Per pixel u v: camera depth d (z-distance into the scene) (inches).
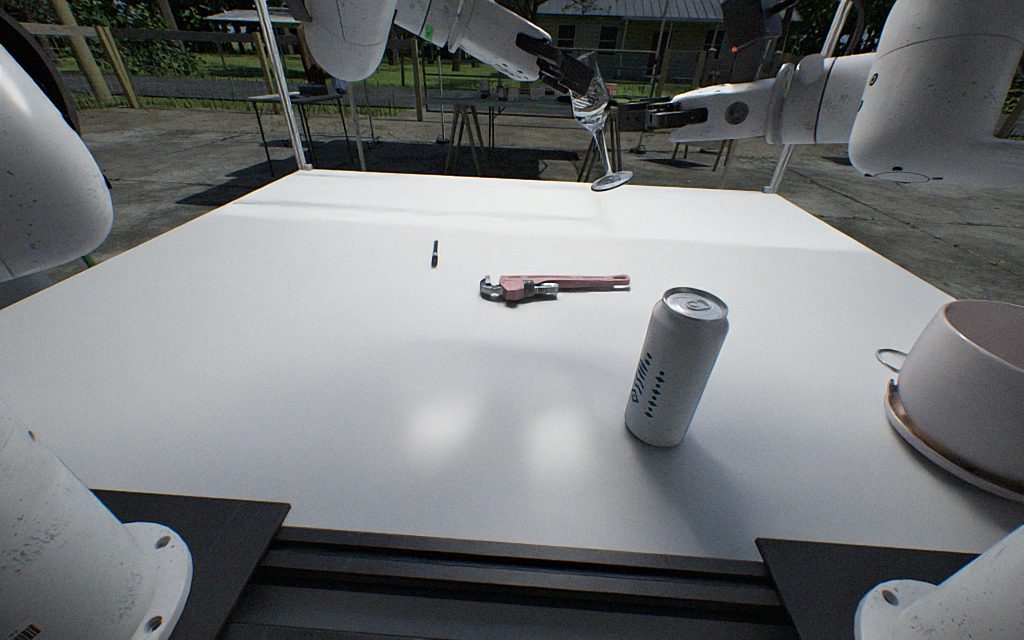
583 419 17.18
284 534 11.58
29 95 5.66
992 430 13.51
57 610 7.50
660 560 11.34
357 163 177.48
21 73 5.86
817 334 23.29
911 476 15.33
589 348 21.40
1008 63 9.55
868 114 11.14
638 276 28.75
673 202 44.23
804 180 179.72
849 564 11.21
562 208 41.12
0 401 7.09
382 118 297.82
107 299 23.80
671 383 13.99
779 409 18.09
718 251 33.10
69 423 16.06
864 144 11.20
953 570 11.17
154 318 22.34
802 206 145.97
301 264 28.50
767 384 19.48
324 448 15.48
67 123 6.20
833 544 11.67
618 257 31.40
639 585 10.78
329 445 15.60
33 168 5.52
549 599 11.03
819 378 19.99
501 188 46.52
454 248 31.76
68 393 17.41
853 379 20.01
